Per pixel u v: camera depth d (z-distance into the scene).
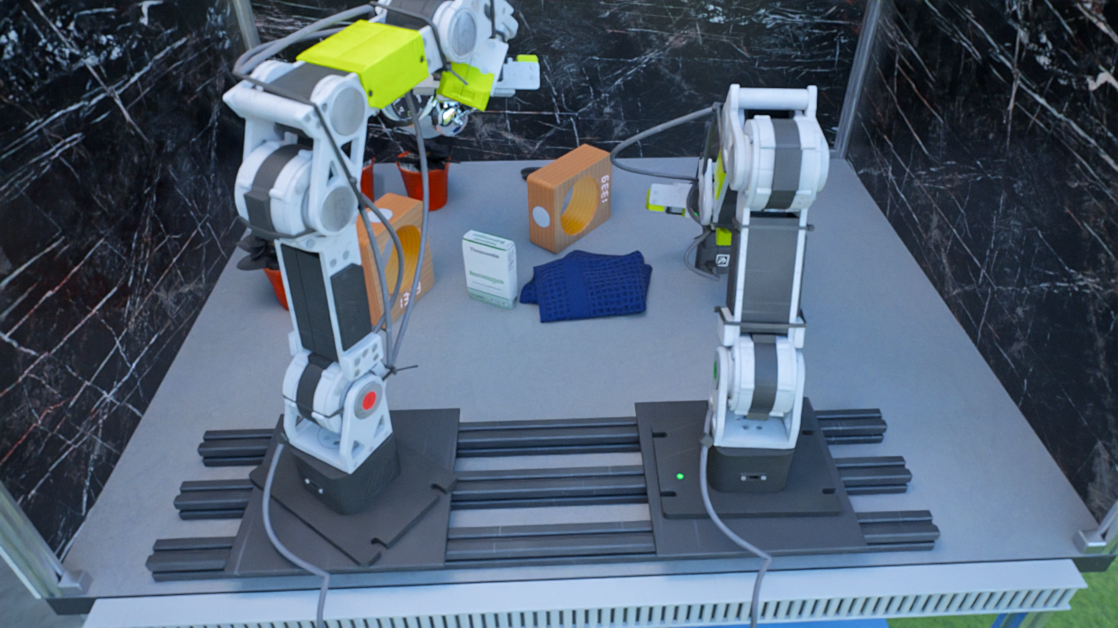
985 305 0.987
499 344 1.015
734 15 1.279
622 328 1.042
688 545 0.730
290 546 0.728
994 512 0.804
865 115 1.340
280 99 0.546
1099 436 0.788
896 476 0.804
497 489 0.789
